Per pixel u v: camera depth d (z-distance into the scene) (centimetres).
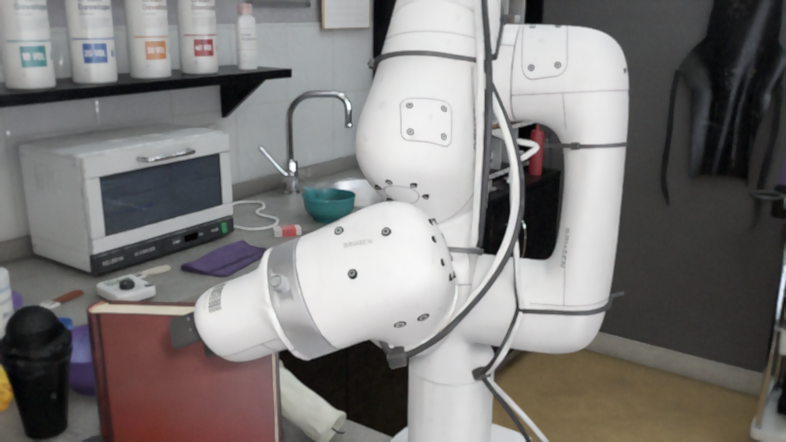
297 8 205.4
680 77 269.9
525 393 279.0
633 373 294.9
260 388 65.1
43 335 84.4
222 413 66.0
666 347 296.0
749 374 278.9
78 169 133.8
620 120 58.7
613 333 307.9
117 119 164.3
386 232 44.1
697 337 287.9
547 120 60.8
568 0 287.2
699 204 276.2
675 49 268.7
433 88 48.6
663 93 274.6
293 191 202.7
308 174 218.5
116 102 163.4
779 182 258.9
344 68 225.8
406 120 47.3
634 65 278.4
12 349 83.4
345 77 226.9
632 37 276.5
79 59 138.9
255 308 45.5
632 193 289.9
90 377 94.7
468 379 65.9
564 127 59.7
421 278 43.6
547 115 60.2
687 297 286.6
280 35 201.2
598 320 62.0
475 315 63.1
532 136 285.9
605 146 57.9
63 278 139.3
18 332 83.3
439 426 67.2
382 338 47.8
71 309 125.3
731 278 275.6
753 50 251.7
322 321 44.8
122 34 161.8
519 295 61.4
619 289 302.0
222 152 159.2
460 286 50.6
